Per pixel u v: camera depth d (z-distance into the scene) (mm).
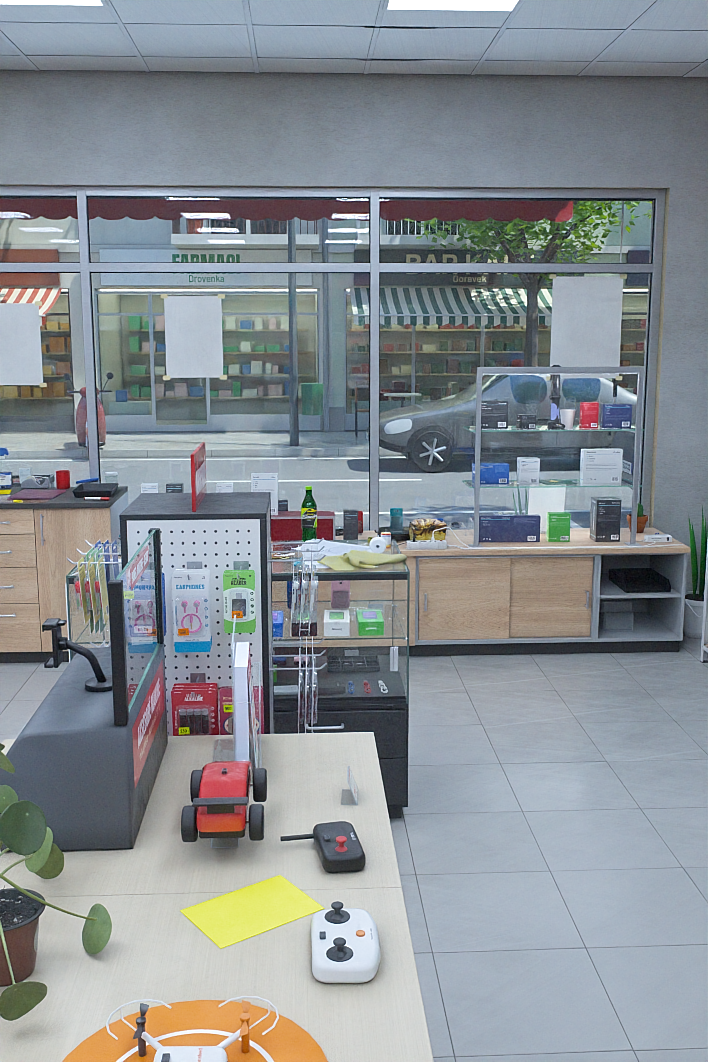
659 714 5015
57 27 4992
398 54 5486
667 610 6133
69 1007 1237
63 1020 1213
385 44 5296
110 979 1290
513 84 5929
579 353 6316
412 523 5855
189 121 5880
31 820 1152
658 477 6380
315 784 1849
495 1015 2802
